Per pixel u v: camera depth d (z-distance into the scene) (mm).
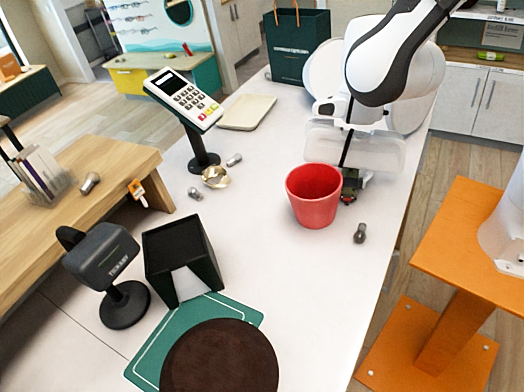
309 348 449
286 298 512
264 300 515
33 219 495
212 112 683
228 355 408
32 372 467
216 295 533
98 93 3937
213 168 747
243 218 657
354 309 481
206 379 389
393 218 599
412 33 363
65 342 503
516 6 1636
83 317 535
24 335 520
